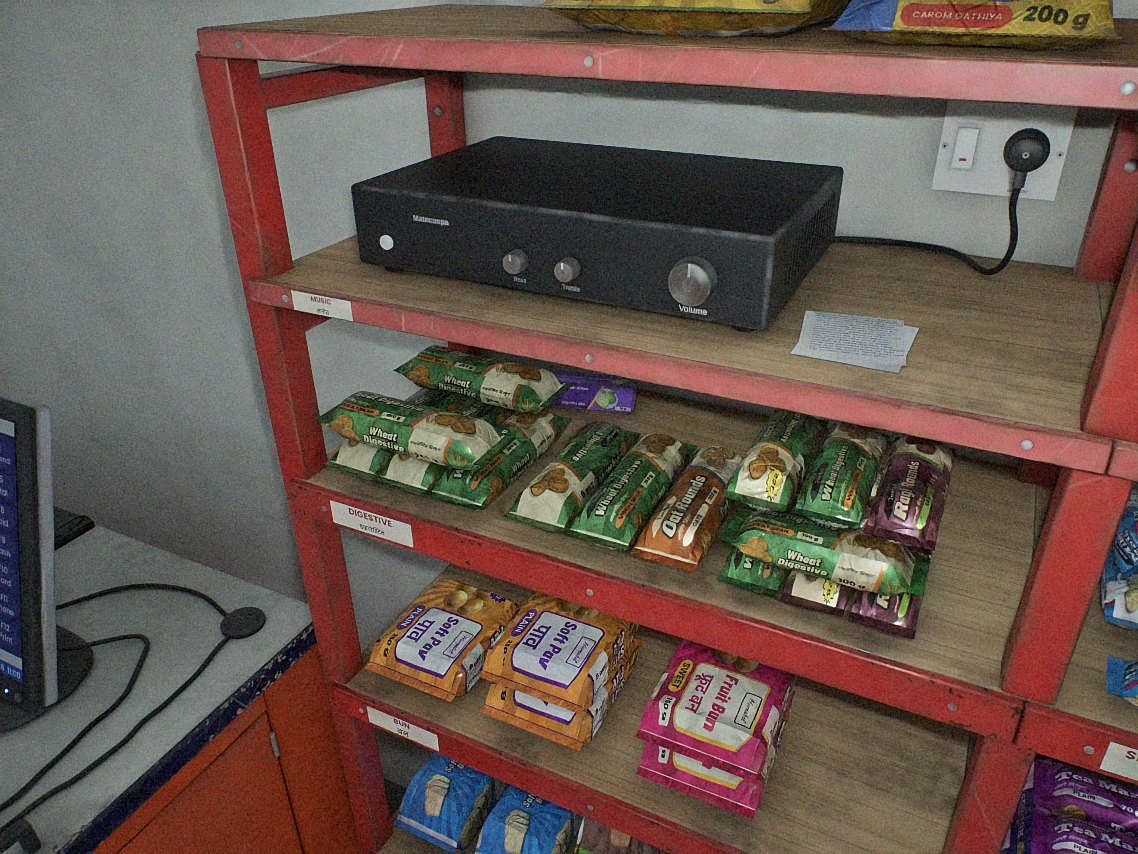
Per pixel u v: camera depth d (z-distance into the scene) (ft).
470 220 2.576
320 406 4.873
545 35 2.149
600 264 2.446
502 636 3.442
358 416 2.989
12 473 2.931
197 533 6.048
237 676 3.643
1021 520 2.945
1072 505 1.973
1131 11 2.513
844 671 2.433
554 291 2.555
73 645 3.672
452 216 2.599
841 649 2.415
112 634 3.873
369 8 3.620
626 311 2.545
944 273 2.821
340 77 2.947
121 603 4.058
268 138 2.698
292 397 3.039
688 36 2.089
